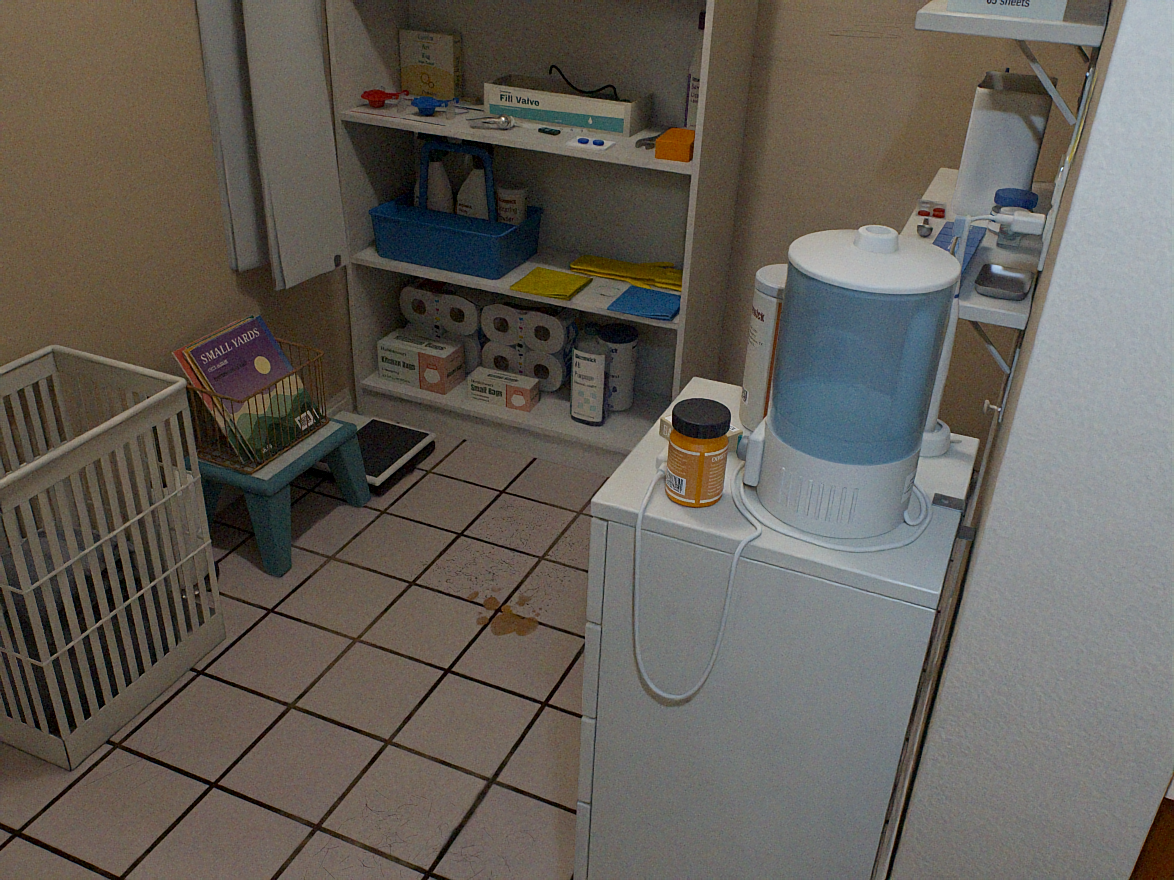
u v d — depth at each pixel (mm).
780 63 2399
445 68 2664
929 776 889
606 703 1200
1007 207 1390
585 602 2262
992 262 1356
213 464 2270
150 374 1862
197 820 1737
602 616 1154
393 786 1812
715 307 2625
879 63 2318
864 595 1003
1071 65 2177
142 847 1689
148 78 2038
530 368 2863
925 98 2312
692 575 1073
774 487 1057
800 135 2450
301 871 1661
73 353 1919
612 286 2589
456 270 2631
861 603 1008
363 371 2885
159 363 2234
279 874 1656
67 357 1934
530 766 1862
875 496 1018
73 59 1879
